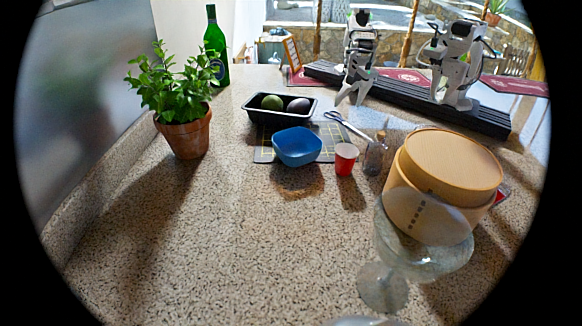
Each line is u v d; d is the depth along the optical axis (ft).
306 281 1.014
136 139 1.680
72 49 1.103
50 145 0.991
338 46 11.285
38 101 0.912
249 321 0.870
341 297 0.951
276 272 1.049
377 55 11.455
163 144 1.866
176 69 2.442
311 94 2.695
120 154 1.497
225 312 0.895
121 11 1.479
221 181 1.537
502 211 1.284
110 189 1.390
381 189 1.486
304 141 1.833
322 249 1.148
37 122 0.910
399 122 2.189
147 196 1.410
